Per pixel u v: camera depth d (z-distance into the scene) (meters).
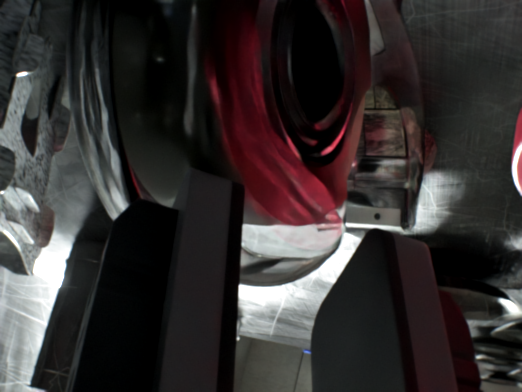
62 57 0.232
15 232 0.207
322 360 0.098
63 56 0.231
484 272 0.337
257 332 0.649
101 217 0.408
